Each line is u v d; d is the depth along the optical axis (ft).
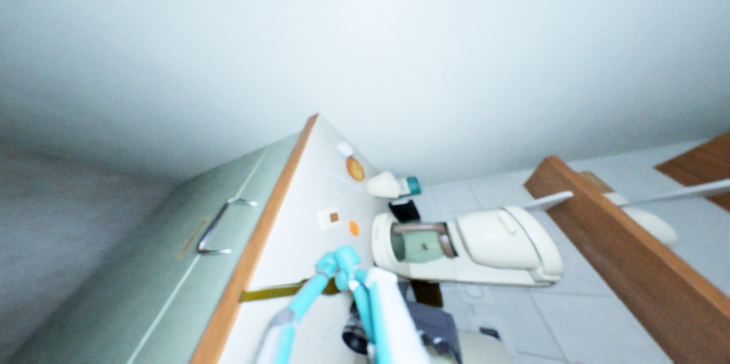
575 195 1.204
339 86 1.006
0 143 1.496
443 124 1.299
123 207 1.951
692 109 1.169
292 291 0.504
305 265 0.650
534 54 0.847
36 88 1.015
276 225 0.601
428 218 2.145
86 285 1.362
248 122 1.276
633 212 1.100
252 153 1.572
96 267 1.688
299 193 0.751
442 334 0.577
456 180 2.272
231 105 1.132
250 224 0.800
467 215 1.097
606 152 1.657
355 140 1.478
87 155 1.693
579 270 1.332
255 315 0.456
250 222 0.811
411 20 0.724
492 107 1.150
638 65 0.897
